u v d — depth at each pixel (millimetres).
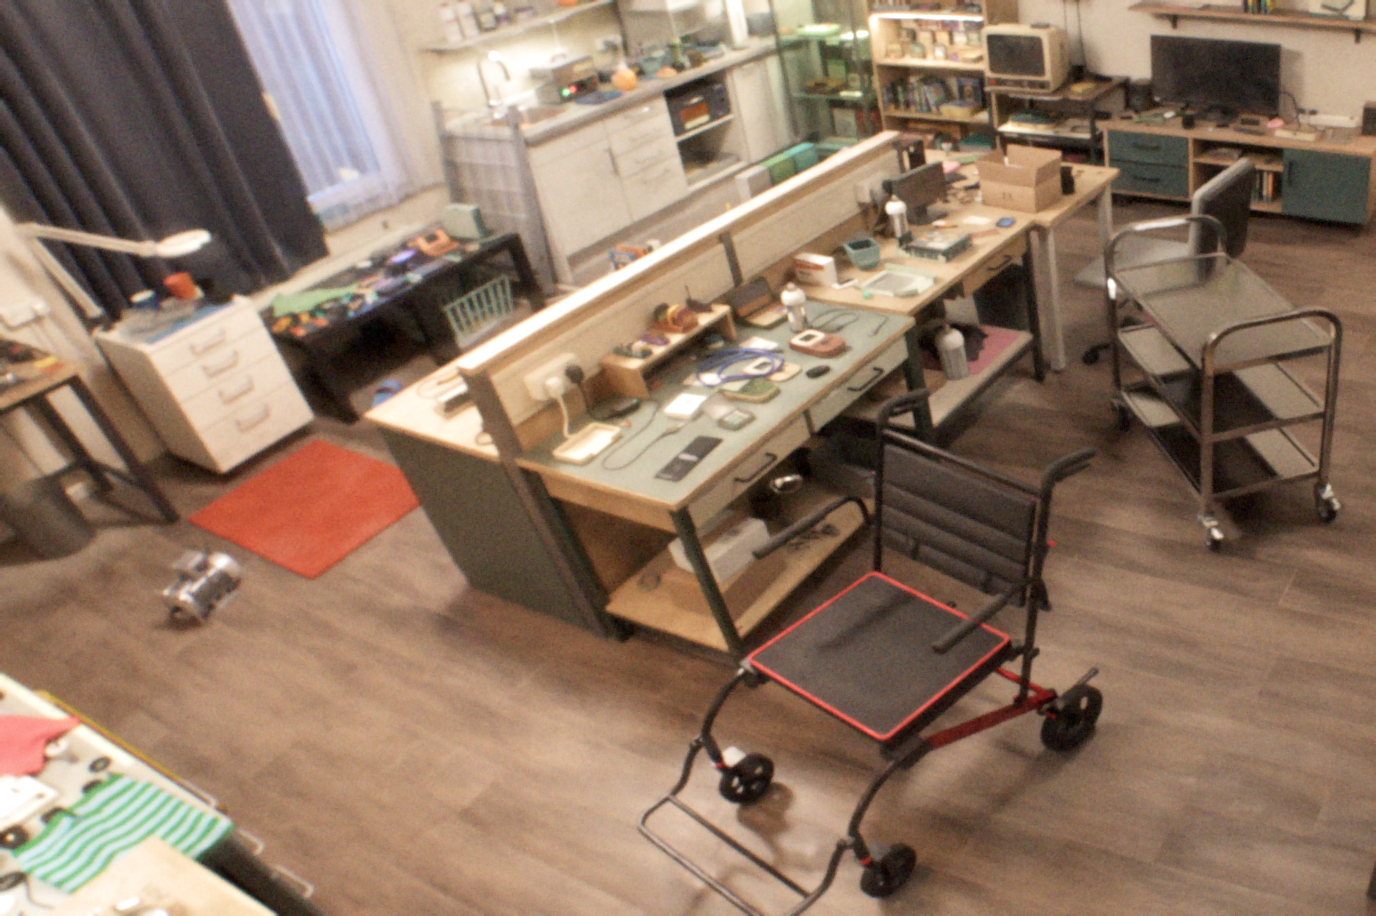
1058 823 2488
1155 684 2872
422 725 2701
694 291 3037
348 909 2187
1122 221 5553
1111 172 4209
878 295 3306
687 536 2490
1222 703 2810
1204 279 3474
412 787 2515
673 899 2280
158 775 1651
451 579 3228
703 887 2313
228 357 3517
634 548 3052
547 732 2702
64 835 1523
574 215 5005
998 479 2311
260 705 2728
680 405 2722
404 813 2442
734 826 2466
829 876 2108
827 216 3514
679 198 5623
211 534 3406
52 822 1527
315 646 2946
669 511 2450
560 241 4967
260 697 2754
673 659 2950
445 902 2228
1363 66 5194
